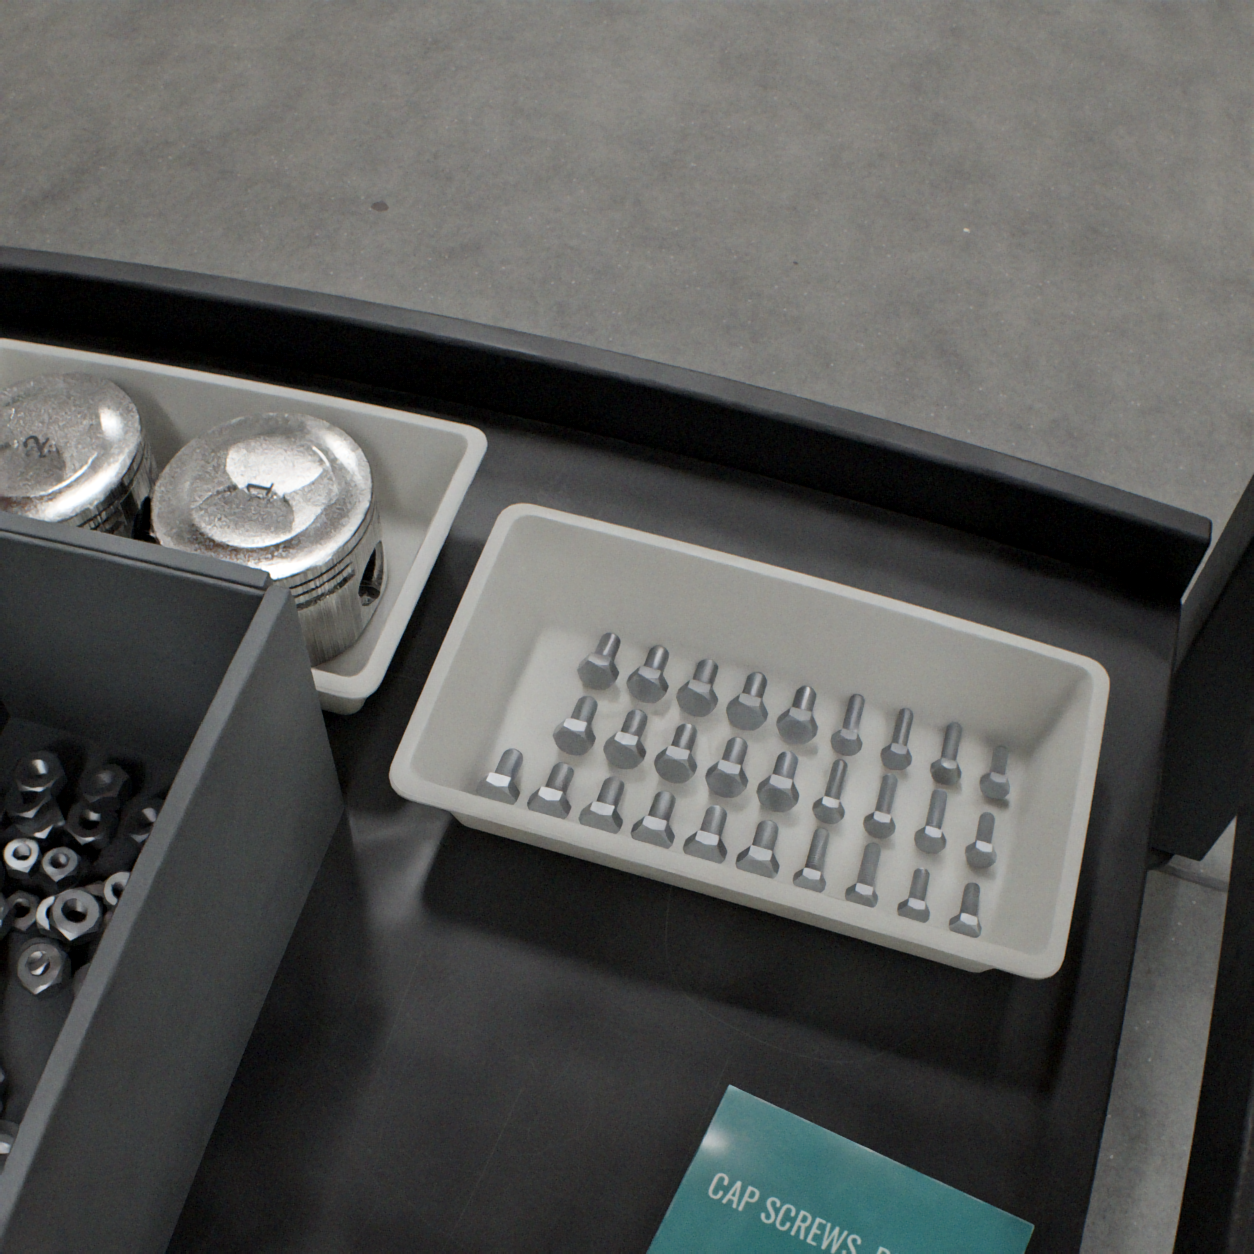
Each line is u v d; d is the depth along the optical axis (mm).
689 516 604
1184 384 894
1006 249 939
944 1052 516
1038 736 553
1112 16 1070
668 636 573
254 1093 508
